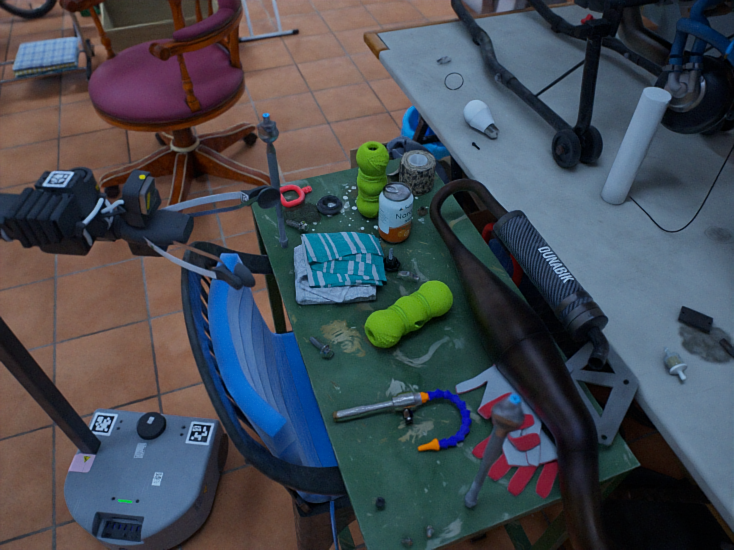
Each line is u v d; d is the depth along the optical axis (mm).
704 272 994
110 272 1991
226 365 877
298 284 1003
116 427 1422
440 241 1122
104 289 1937
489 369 901
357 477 800
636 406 1657
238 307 1028
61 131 2574
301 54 3083
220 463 1479
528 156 1217
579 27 1015
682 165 1205
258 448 793
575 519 735
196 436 1410
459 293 1032
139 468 1351
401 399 851
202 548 1380
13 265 2008
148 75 1888
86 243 772
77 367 1725
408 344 955
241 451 752
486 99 1371
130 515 1277
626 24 1042
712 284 975
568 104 1362
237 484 1490
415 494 785
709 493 745
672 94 971
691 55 950
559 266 899
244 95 2792
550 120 1220
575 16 1705
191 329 819
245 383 852
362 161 1051
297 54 3083
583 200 1121
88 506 1288
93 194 779
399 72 1455
